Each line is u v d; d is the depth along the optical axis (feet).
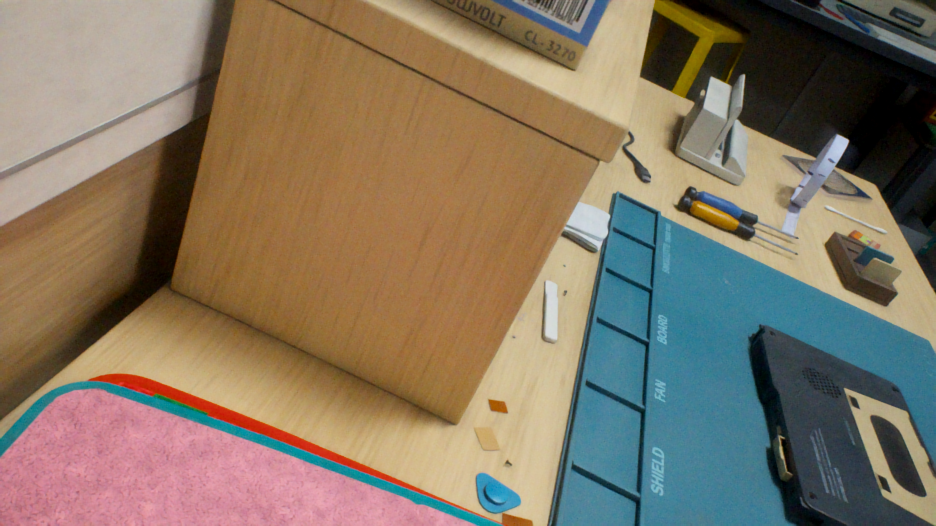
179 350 1.227
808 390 1.747
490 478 1.251
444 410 1.308
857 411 1.756
